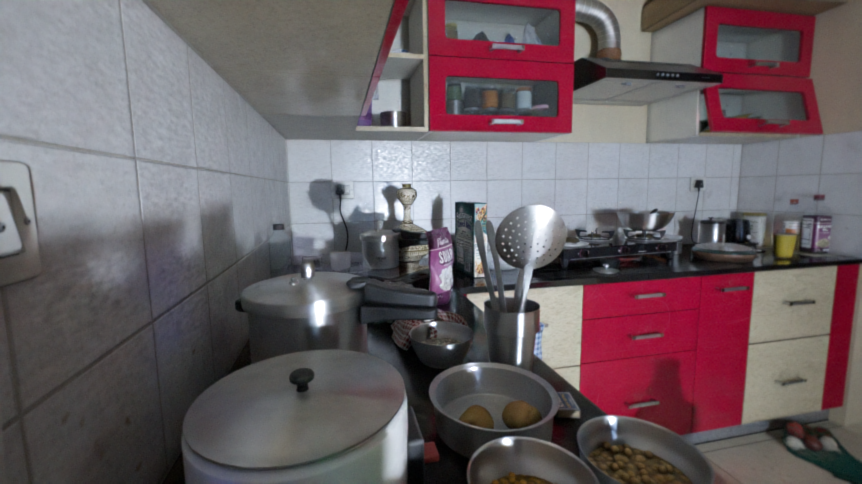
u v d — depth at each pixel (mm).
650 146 2189
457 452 513
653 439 477
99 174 376
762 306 1712
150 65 490
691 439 1777
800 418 1911
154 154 491
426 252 1661
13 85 279
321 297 615
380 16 528
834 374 1857
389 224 1921
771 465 1648
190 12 507
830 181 1910
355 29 569
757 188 2244
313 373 406
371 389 406
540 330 1435
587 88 1756
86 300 349
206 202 678
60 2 331
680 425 1689
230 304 798
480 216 1500
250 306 612
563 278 1490
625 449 471
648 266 1685
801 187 2031
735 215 2372
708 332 1664
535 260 596
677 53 1959
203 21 534
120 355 399
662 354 1625
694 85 1734
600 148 2123
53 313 309
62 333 318
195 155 634
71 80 341
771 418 1801
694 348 1657
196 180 634
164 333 499
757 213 2176
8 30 277
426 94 1581
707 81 1673
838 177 1879
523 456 455
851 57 1818
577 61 1748
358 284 660
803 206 2025
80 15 357
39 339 294
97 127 376
